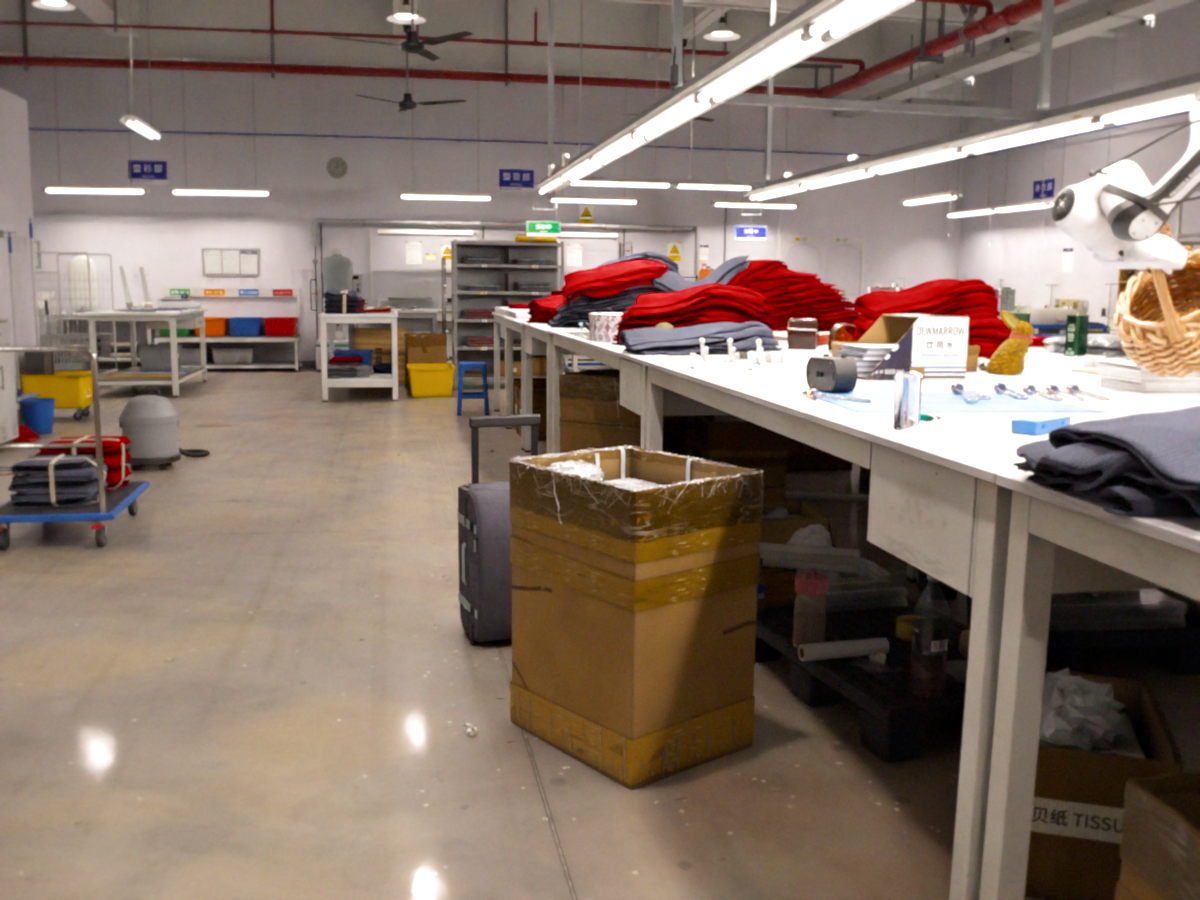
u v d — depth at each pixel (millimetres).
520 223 14638
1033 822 2059
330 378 10590
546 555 2706
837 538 5083
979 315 4227
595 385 5371
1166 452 1313
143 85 13585
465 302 12078
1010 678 1627
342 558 4609
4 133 8577
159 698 3034
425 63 13622
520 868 2180
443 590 4153
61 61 12632
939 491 1837
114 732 2797
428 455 7360
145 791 2476
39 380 8820
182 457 7154
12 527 5081
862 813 2423
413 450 7569
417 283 14608
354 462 7041
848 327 4376
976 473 1683
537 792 2511
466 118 14396
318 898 2058
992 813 1680
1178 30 11325
